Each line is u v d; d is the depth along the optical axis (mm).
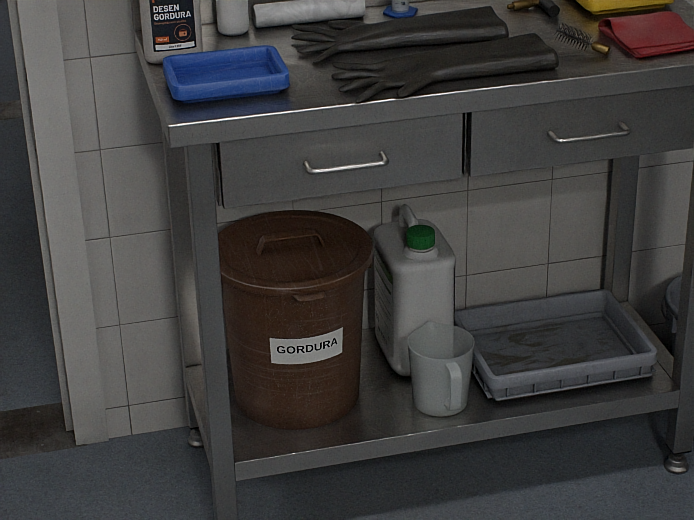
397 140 2472
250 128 2365
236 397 2847
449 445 3069
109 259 2920
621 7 2711
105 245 2903
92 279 2931
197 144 2356
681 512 2866
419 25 2606
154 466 3028
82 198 2846
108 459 3051
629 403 2857
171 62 2486
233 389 2905
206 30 2691
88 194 2845
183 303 2912
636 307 3285
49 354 3402
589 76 2469
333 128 2401
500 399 2834
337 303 2670
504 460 3021
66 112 2750
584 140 2512
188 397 3017
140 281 2959
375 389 2895
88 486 2975
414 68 2470
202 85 2382
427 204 3034
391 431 2774
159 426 3130
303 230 2727
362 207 3002
